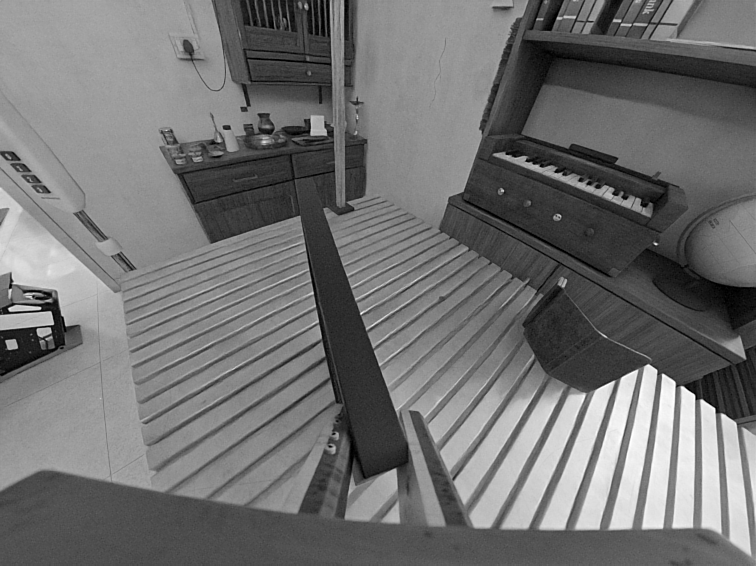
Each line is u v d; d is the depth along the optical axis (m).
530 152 0.670
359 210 0.687
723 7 0.417
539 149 0.649
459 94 0.930
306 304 0.423
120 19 0.773
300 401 0.319
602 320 0.596
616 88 0.597
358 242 0.572
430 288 0.491
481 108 0.896
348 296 0.095
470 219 0.772
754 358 0.486
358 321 0.087
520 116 0.750
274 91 1.267
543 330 0.374
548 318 0.364
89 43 0.759
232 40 0.915
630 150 0.636
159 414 0.280
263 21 1.038
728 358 0.430
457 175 1.119
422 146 1.185
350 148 1.377
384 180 1.513
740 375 0.495
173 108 1.032
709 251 0.436
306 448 0.270
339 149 0.545
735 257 0.401
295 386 0.321
